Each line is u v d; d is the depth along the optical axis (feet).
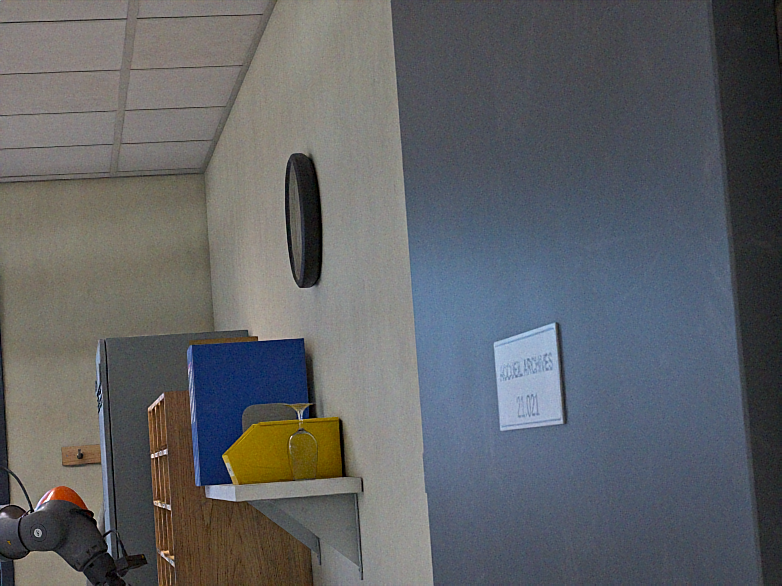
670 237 3.714
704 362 3.557
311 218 13.282
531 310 4.860
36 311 23.340
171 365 18.658
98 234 23.563
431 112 6.005
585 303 4.350
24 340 23.281
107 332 23.460
